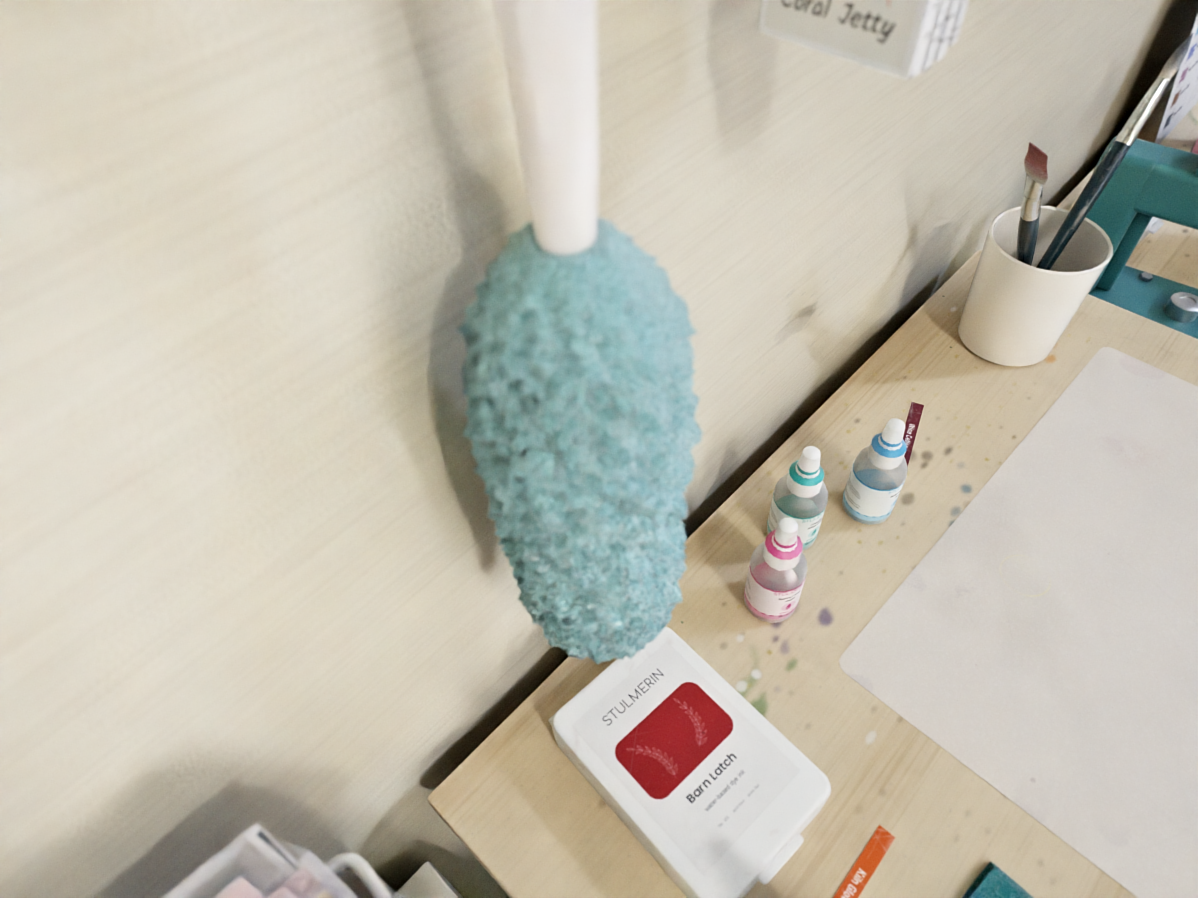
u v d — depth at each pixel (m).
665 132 0.246
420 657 0.303
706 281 0.316
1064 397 0.462
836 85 0.312
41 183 0.130
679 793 0.313
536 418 0.175
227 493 0.192
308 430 0.201
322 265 0.178
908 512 0.417
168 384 0.165
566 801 0.333
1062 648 0.365
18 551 0.160
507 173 0.206
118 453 0.165
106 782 0.213
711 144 0.268
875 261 0.454
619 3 0.204
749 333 0.374
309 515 0.217
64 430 0.154
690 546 0.410
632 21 0.210
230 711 0.236
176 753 0.228
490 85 0.187
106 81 0.129
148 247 0.148
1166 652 0.361
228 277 0.163
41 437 0.151
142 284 0.151
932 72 0.374
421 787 0.366
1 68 0.118
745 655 0.371
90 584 0.177
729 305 0.343
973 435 0.448
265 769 0.265
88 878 0.228
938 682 0.358
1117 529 0.404
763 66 0.267
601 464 0.185
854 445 0.447
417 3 0.162
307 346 0.187
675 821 0.307
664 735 0.328
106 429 0.160
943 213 0.502
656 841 0.303
